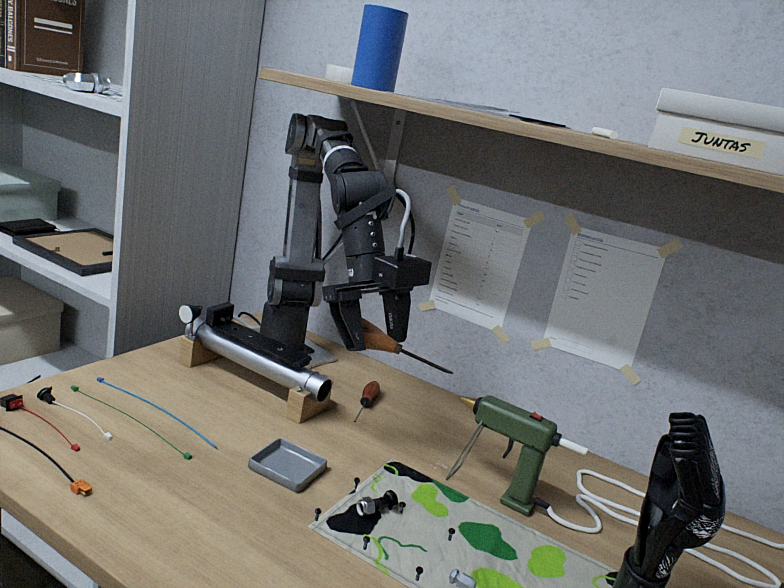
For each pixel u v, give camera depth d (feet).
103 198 5.281
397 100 3.009
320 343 4.289
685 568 2.761
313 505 2.688
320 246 4.005
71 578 4.799
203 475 2.738
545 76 3.360
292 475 2.840
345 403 3.573
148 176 3.801
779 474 3.137
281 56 4.183
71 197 5.492
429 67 3.678
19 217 5.044
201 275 4.465
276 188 4.400
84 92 3.967
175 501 2.550
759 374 3.103
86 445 2.780
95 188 5.309
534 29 3.346
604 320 3.428
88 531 2.313
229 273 4.714
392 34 3.160
